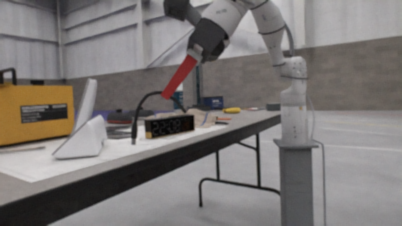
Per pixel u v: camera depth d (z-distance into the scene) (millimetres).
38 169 415
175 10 492
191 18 502
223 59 11645
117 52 15998
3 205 281
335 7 9098
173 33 13395
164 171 553
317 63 9433
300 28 9364
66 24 19122
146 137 675
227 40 527
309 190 911
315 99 9534
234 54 11487
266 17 832
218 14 482
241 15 507
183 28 13003
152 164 478
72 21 18643
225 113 1401
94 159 469
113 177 402
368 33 8584
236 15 493
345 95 8968
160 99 13932
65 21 19182
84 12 17784
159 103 13988
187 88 12869
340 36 9055
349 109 8919
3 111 631
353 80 8808
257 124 949
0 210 276
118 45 15913
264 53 10555
